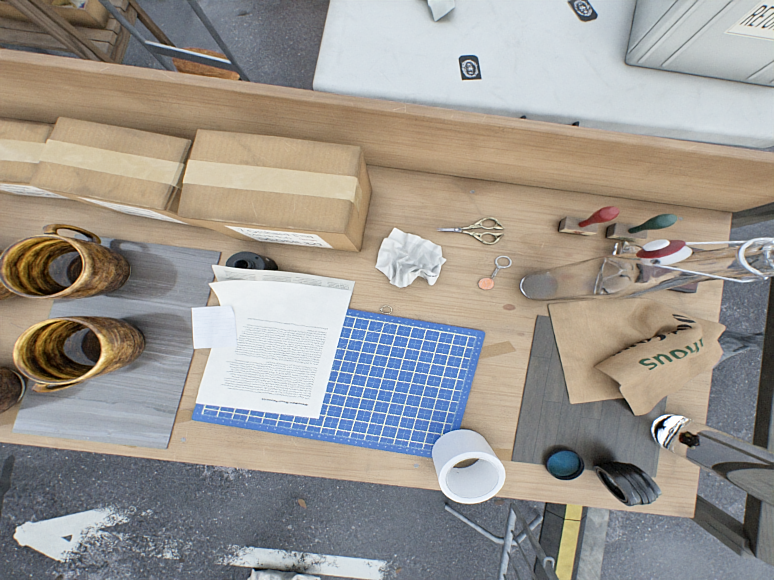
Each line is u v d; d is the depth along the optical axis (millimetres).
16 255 288
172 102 278
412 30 483
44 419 324
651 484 290
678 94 487
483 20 488
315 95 249
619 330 337
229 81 248
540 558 776
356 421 331
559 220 361
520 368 345
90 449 324
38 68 252
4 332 332
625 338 342
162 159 272
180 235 346
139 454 326
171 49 772
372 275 349
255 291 326
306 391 331
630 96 485
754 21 396
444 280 351
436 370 338
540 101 479
